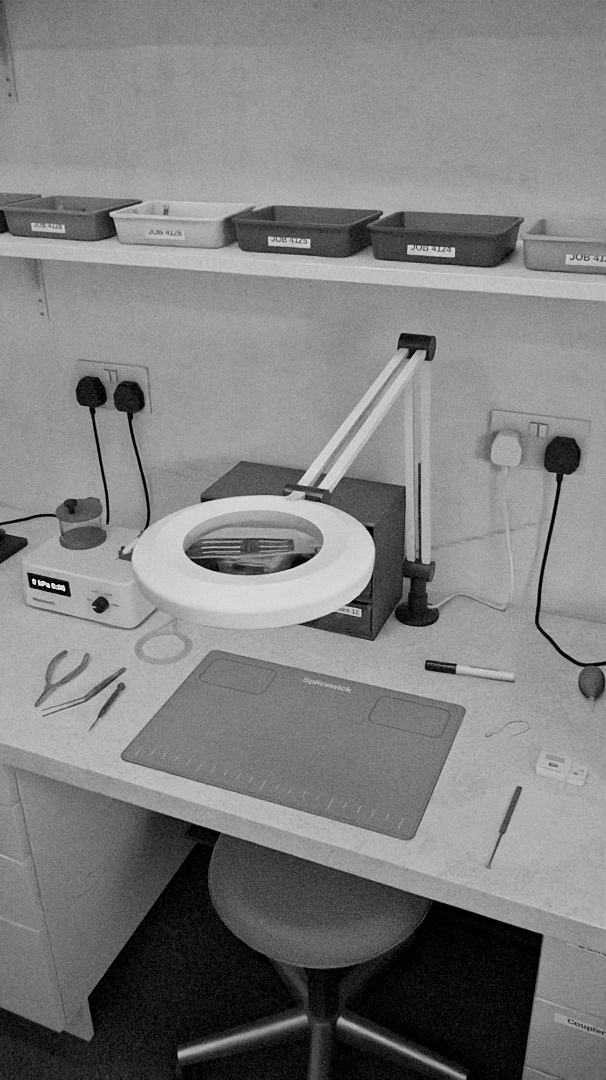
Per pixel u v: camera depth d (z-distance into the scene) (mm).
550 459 1380
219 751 1234
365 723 1280
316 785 1174
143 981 1802
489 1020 1717
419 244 1152
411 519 1432
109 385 1675
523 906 1013
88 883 1596
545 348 1348
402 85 1271
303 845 1112
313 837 1102
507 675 1356
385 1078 1624
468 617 1518
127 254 1277
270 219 1327
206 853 2087
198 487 1708
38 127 1520
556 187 1250
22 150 1550
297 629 1496
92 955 1651
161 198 1487
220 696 1339
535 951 1843
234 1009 1746
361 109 1306
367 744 1241
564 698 1326
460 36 1217
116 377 1658
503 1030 1699
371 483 1495
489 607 1544
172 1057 1665
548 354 1350
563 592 1505
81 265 1601
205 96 1387
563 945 1047
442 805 1144
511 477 1455
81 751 1245
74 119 1488
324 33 1282
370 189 1349
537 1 1166
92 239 1336
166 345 1603
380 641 1462
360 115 1310
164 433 1685
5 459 1871
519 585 1531
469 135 1265
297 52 1307
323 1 1265
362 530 900
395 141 1307
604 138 1202
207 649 1451
